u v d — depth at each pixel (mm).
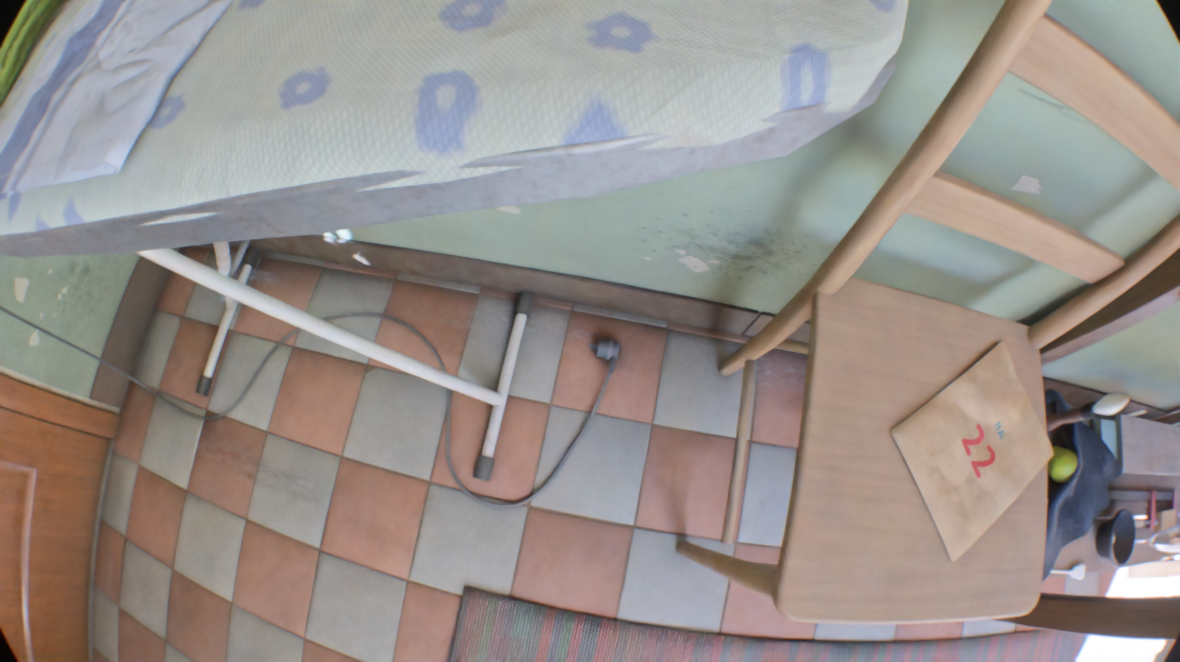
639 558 852
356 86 80
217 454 892
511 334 967
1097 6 185
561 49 82
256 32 86
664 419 936
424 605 815
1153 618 242
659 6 85
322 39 83
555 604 823
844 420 474
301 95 80
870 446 465
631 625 805
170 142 79
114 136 71
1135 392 771
